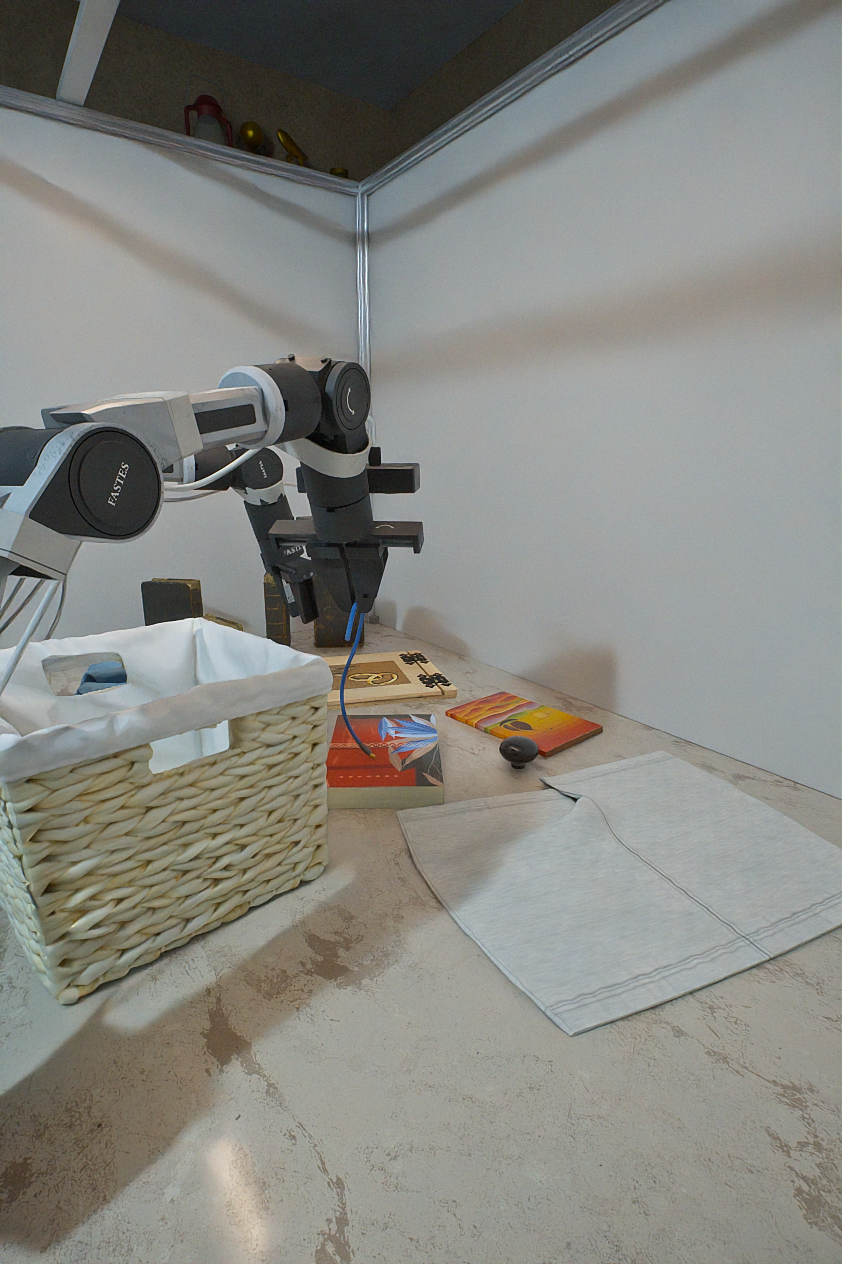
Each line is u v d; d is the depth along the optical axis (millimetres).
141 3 1920
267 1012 461
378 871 620
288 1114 389
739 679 835
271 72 2241
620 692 998
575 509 1020
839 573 721
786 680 786
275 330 1333
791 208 709
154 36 2032
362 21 1998
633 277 879
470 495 1227
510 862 617
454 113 2206
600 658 1021
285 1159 364
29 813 423
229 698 499
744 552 806
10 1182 352
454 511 1274
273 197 1278
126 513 346
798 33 681
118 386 1193
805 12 673
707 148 774
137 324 1190
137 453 347
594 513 990
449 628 1342
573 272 960
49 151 1067
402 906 572
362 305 1407
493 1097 400
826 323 697
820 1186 351
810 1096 400
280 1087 406
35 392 1123
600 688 1030
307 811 586
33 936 462
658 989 476
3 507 308
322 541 632
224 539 1361
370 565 639
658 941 524
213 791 515
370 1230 330
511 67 1975
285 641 1302
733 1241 326
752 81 723
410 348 1318
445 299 1207
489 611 1229
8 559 315
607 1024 452
